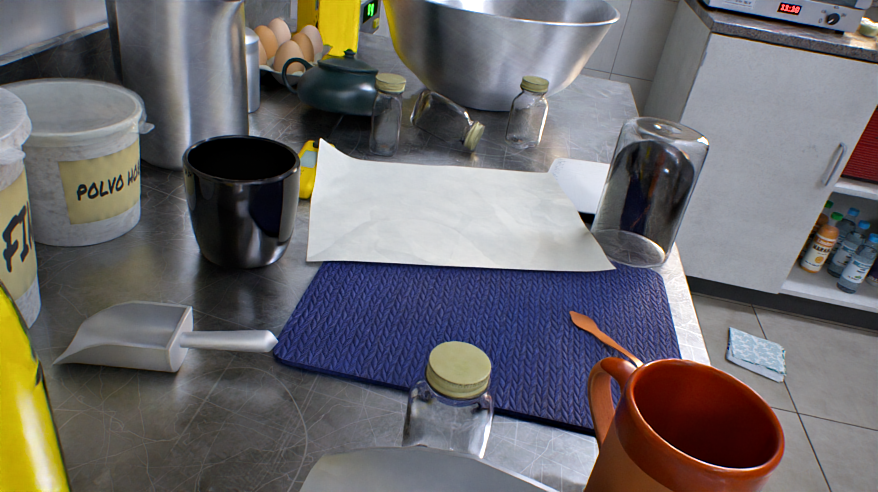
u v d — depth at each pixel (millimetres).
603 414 388
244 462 373
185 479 358
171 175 641
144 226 559
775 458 303
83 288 480
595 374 379
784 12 1853
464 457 321
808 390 1927
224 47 606
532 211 688
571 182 756
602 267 600
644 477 315
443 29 811
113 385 407
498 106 917
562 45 825
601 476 348
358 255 560
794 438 1745
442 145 806
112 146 495
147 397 403
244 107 664
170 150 631
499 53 815
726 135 1920
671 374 358
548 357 486
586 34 834
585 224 685
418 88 975
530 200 708
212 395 412
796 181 1958
